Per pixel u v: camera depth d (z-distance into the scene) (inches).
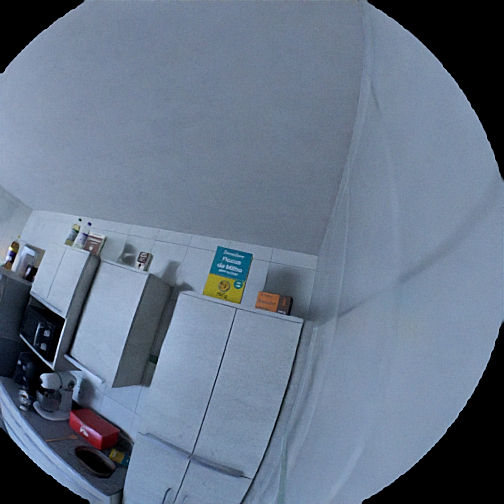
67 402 48.12
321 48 14.16
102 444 39.20
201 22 14.40
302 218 41.91
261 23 13.51
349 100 18.15
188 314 38.13
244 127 26.28
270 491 15.81
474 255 3.04
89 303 51.99
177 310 38.88
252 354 33.15
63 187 60.21
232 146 30.06
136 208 60.40
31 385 44.23
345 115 19.99
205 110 25.20
